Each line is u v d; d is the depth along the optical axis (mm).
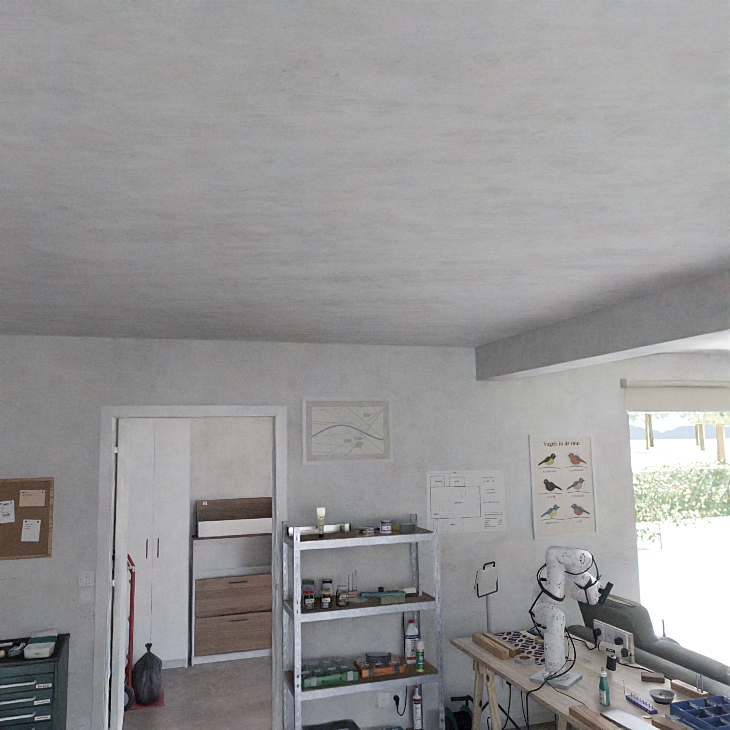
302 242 2179
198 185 1683
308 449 4277
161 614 5784
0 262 2345
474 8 1013
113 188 1692
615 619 3713
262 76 1189
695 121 1392
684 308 2862
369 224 2011
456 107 1314
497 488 4662
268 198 1782
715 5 1017
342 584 4249
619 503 4950
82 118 1329
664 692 2902
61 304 3053
